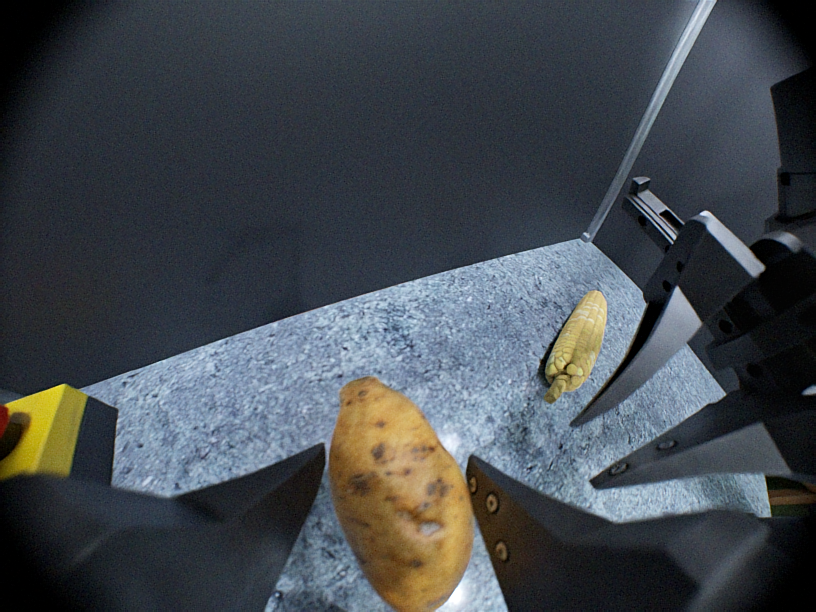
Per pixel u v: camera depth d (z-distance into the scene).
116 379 0.109
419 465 0.067
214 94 0.061
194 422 0.118
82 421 0.061
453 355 0.205
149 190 0.070
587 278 0.339
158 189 0.073
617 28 0.099
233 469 0.108
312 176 0.128
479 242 0.269
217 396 0.138
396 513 0.055
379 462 0.066
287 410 0.148
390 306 0.230
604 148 0.251
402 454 0.069
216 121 0.072
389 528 0.052
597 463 0.143
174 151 0.067
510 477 0.060
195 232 0.104
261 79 0.069
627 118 0.218
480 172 0.192
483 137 0.164
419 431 0.078
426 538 0.050
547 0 0.075
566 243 0.410
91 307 0.073
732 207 0.166
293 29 0.057
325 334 0.197
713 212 0.196
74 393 0.062
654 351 0.050
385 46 0.083
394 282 0.245
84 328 0.074
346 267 0.198
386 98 0.111
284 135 0.099
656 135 0.234
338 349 0.190
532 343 0.227
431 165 0.165
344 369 0.180
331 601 0.066
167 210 0.083
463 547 0.051
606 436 0.161
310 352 0.183
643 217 0.077
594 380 0.205
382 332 0.209
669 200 0.263
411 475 0.064
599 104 0.177
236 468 0.109
